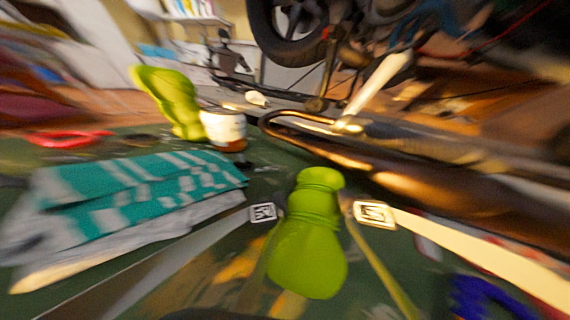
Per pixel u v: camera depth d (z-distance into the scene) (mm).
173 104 174
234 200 131
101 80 2214
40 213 80
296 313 86
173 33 2164
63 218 86
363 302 95
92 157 159
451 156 177
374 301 97
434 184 136
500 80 928
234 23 1591
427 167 147
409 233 152
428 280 114
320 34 398
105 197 104
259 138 318
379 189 176
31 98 615
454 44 776
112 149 196
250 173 200
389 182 157
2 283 77
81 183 103
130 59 2253
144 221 103
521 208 118
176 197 121
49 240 85
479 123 974
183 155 170
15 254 74
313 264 72
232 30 1663
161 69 139
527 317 96
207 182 142
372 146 283
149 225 103
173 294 84
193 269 96
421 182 140
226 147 216
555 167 360
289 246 81
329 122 244
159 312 77
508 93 987
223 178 154
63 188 94
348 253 123
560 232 115
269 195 168
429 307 99
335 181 146
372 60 375
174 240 110
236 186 149
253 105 434
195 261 100
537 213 117
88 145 195
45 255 77
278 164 233
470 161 171
